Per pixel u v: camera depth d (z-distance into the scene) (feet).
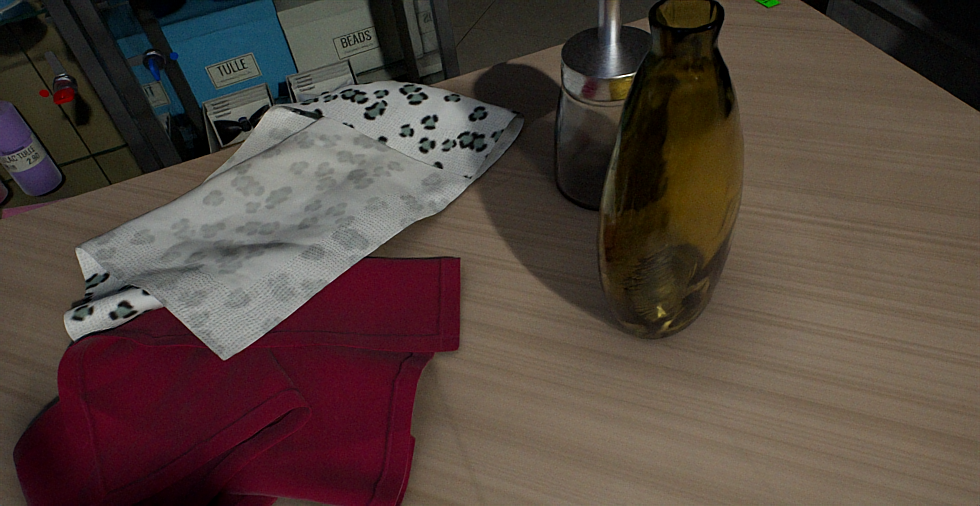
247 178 1.544
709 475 1.013
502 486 1.040
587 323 1.225
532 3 8.147
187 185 1.643
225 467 1.077
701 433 1.058
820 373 1.102
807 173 1.412
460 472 1.064
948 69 5.041
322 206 1.459
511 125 1.620
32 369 1.313
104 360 1.246
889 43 5.461
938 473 0.974
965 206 1.301
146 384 1.219
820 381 1.093
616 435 1.074
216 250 1.399
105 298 1.268
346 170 1.543
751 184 1.411
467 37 7.801
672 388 1.117
